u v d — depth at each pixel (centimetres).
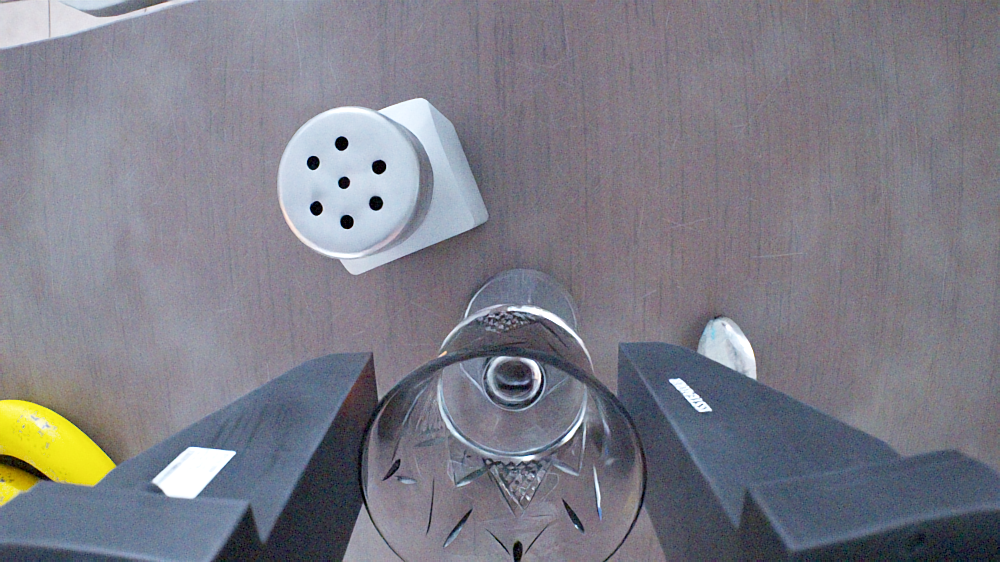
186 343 25.0
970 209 21.2
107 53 23.2
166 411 25.7
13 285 25.6
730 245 22.5
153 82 23.3
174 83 23.2
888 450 7.0
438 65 22.3
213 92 23.2
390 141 13.4
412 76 22.5
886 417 23.0
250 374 25.0
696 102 21.8
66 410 26.5
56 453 23.4
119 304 25.1
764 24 21.0
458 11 21.9
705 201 22.3
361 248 13.9
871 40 20.5
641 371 11.0
